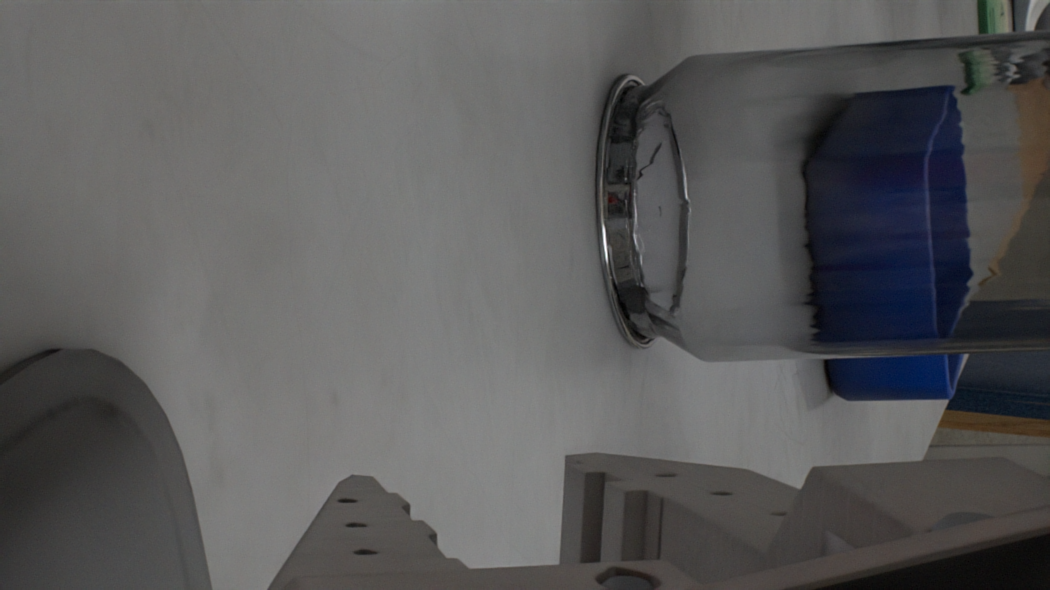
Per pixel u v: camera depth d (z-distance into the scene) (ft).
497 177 1.157
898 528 0.459
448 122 1.084
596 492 0.650
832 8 2.278
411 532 0.566
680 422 1.543
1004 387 6.608
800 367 2.017
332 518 0.582
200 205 0.809
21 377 0.671
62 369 0.695
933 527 0.446
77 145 0.721
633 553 0.621
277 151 0.879
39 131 0.698
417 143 1.039
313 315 0.909
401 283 1.011
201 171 0.811
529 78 1.220
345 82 0.953
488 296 1.135
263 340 0.859
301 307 0.897
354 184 0.959
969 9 3.728
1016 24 4.640
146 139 0.769
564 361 1.266
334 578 0.434
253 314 0.851
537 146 1.230
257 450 0.850
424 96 1.051
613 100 1.378
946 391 2.109
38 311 0.693
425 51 1.055
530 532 1.190
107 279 0.738
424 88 1.051
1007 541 0.322
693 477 0.640
